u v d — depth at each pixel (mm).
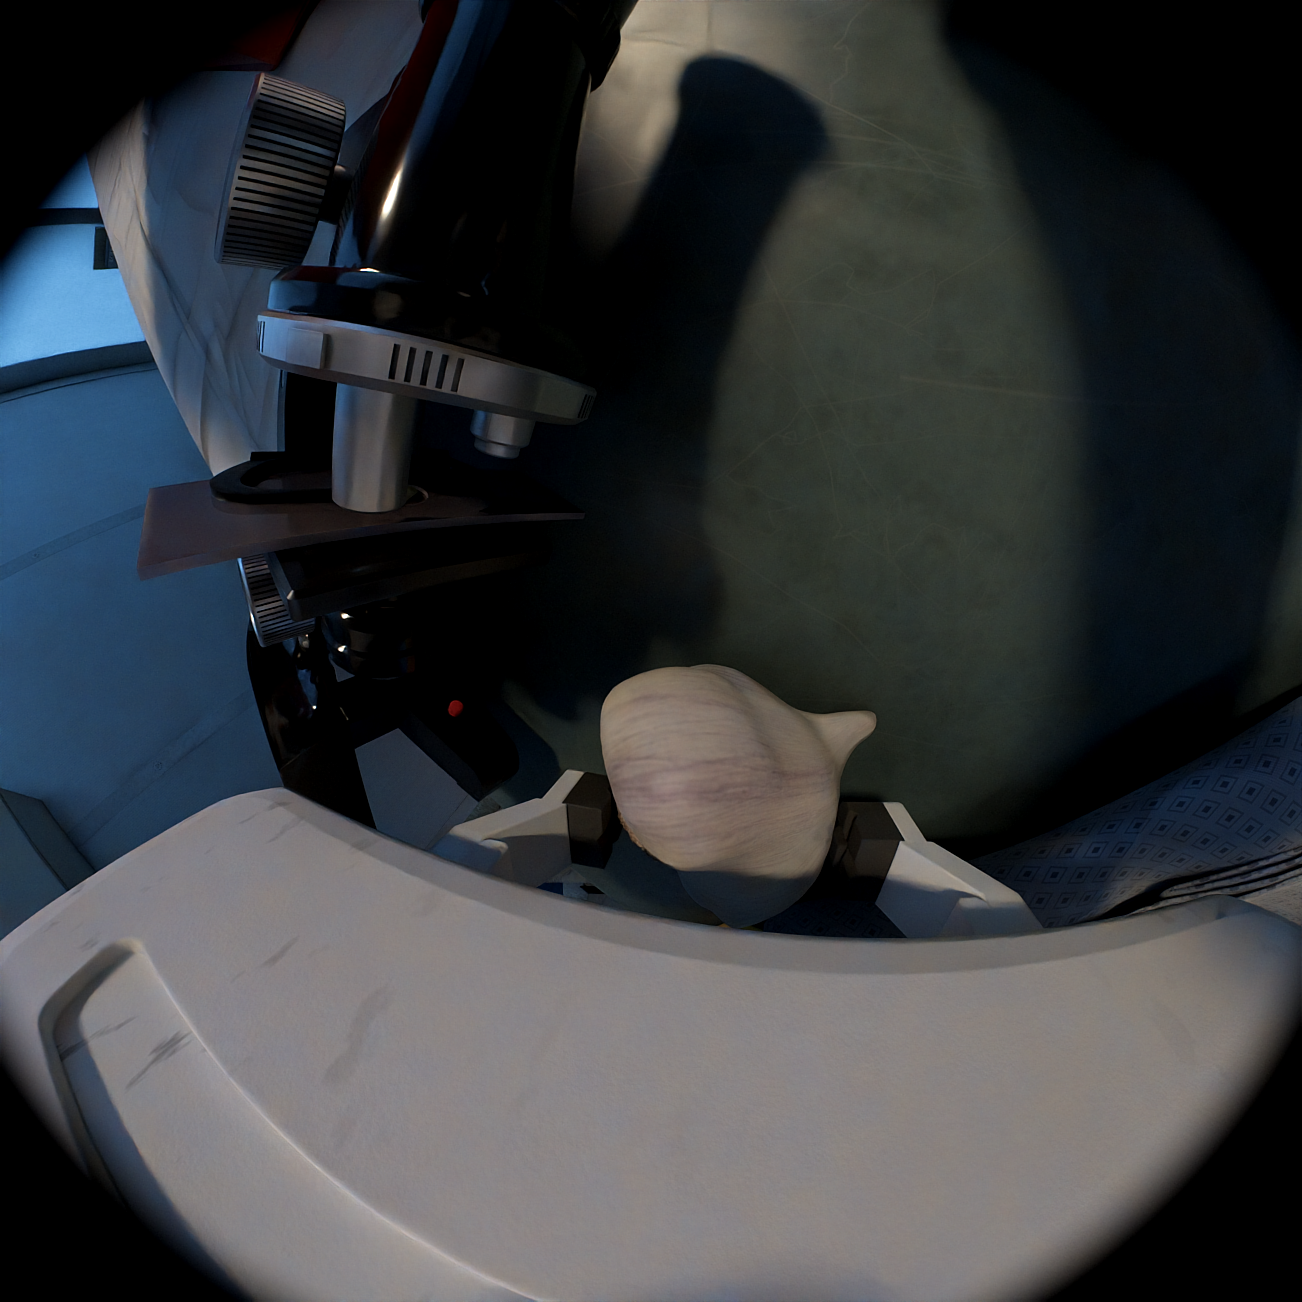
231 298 71
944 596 70
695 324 59
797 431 64
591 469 83
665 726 64
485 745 118
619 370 68
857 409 58
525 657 123
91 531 362
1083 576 54
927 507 62
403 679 112
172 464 532
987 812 95
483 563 56
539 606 109
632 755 64
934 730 87
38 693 246
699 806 57
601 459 80
